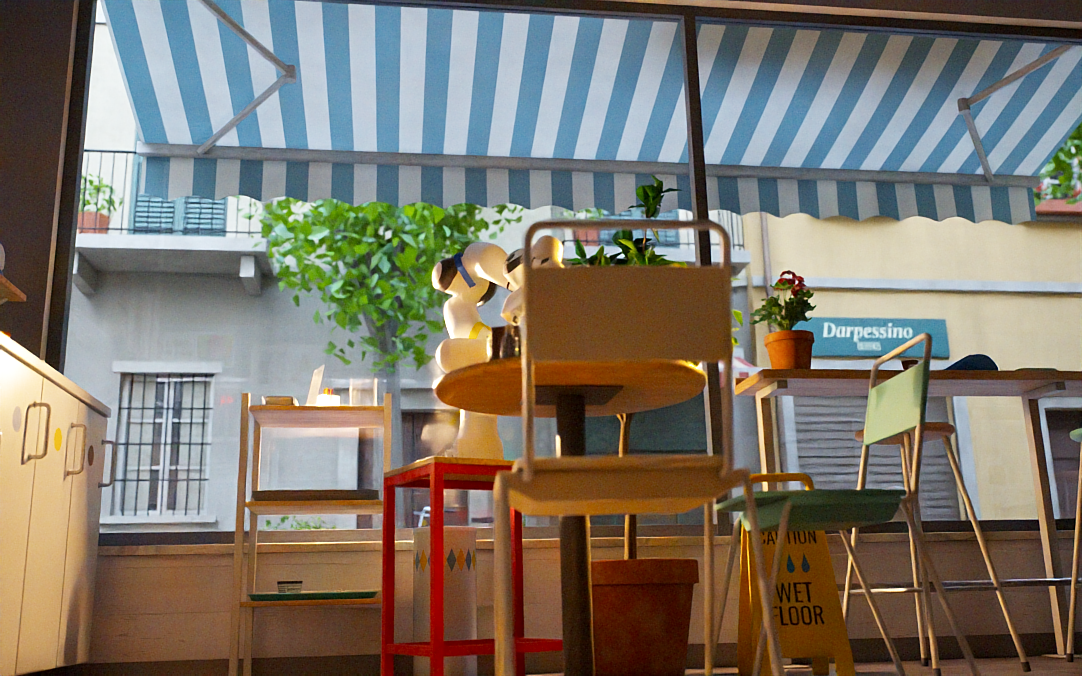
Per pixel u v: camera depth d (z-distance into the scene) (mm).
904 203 5868
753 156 5667
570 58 4964
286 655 3385
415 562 3321
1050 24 4493
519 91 5115
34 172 3665
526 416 1626
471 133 5353
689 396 2515
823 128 5486
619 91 5178
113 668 3301
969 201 5936
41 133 3703
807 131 5502
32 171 3665
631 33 4870
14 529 2575
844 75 5163
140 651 3325
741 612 3107
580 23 4795
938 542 3799
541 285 1635
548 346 1633
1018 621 3769
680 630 3049
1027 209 5984
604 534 3688
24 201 3635
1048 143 5734
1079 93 5406
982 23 4467
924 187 5917
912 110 5400
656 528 3721
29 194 3643
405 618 3466
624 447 3302
